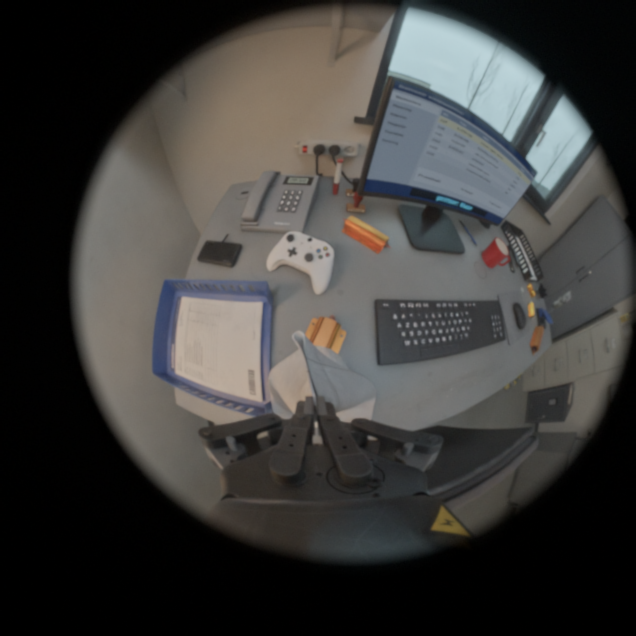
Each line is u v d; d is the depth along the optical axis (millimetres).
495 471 65
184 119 170
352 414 290
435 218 556
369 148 282
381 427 81
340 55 155
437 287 456
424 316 391
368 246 473
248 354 306
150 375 263
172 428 238
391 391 326
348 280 423
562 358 585
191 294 327
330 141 487
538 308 507
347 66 202
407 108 186
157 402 235
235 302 349
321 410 104
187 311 305
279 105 317
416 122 214
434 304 413
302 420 84
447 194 390
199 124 236
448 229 556
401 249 490
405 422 293
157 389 274
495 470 67
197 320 305
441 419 298
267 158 525
